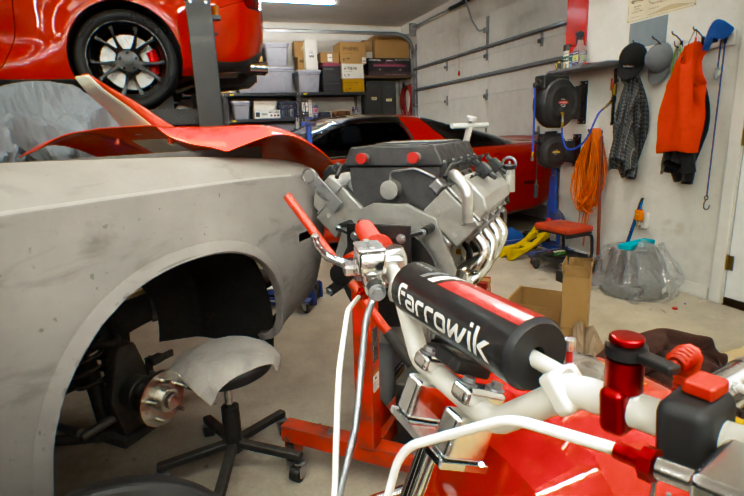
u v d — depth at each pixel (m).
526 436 0.451
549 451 0.428
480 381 0.538
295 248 1.721
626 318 2.888
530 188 5.144
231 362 1.520
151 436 1.919
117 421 1.417
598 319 2.890
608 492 0.396
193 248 1.242
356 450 1.587
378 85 9.013
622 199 3.679
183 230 1.226
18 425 0.893
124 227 1.076
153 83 3.923
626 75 3.316
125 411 1.432
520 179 5.060
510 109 6.348
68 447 1.870
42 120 2.108
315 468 1.698
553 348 0.364
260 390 2.234
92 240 1.008
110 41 3.540
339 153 5.966
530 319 0.356
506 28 6.235
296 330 2.904
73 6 3.290
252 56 3.995
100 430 1.381
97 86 1.573
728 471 0.224
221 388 1.476
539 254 3.930
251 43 3.918
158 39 3.532
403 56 8.969
